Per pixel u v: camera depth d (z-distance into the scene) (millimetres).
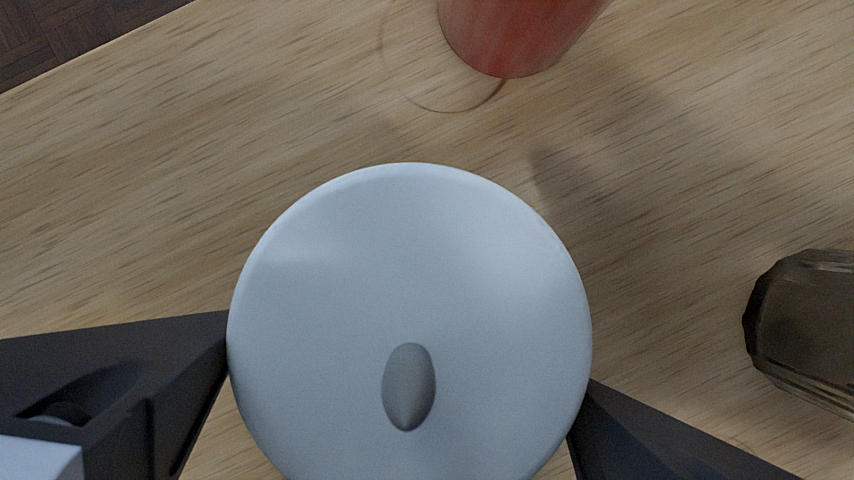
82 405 62
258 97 232
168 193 234
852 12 236
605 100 236
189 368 75
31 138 231
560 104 236
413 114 234
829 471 252
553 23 165
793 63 237
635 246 241
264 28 230
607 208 240
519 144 237
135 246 235
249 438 243
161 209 234
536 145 237
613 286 242
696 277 243
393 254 88
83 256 235
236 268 237
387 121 234
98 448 50
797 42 237
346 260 88
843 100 239
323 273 89
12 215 233
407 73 233
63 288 236
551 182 238
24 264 235
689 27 235
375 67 233
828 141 240
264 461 244
